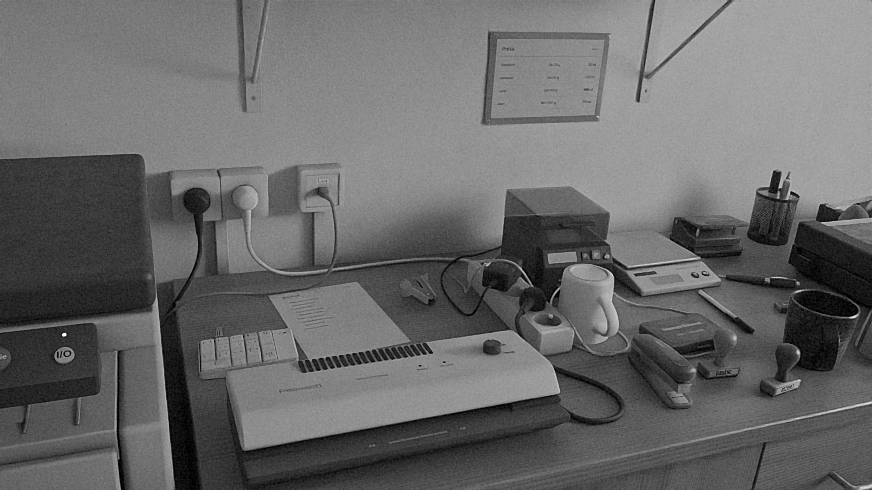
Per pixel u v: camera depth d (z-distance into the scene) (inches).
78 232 28.28
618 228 59.86
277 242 50.10
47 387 24.04
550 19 51.04
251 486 29.63
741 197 63.27
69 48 41.52
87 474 26.98
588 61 53.13
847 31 60.61
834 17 59.60
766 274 53.85
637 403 37.79
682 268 51.61
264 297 46.22
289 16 44.99
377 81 48.39
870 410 39.31
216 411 35.24
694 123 58.63
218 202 45.99
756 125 60.92
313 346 41.09
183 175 45.17
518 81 51.78
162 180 45.95
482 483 31.63
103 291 25.20
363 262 51.89
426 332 43.30
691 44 55.80
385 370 33.76
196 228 45.49
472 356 35.31
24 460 26.53
